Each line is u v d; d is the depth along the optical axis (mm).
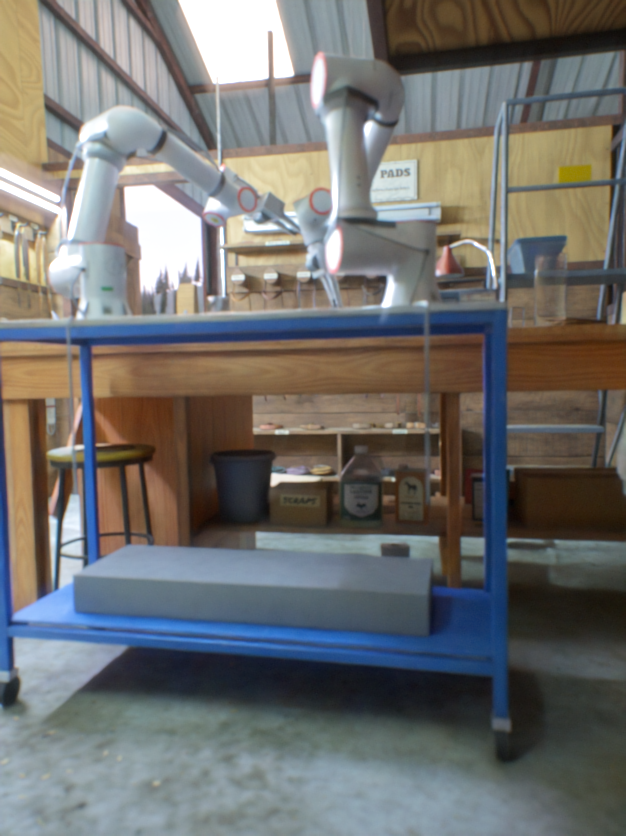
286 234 4154
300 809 1225
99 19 5365
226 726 1513
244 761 1377
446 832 1160
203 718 1550
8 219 4020
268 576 1599
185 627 1545
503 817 1197
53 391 2144
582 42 2504
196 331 1452
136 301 5471
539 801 1239
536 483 2108
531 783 1292
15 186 3978
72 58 4948
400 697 1630
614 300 3778
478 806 1227
